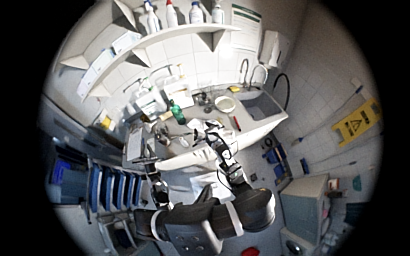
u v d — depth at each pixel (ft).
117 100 1.236
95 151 1.167
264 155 4.194
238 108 2.090
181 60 1.371
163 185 3.586
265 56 1.350
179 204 0.576
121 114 1.672
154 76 1.428
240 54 1.508
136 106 1.841
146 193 3.182
